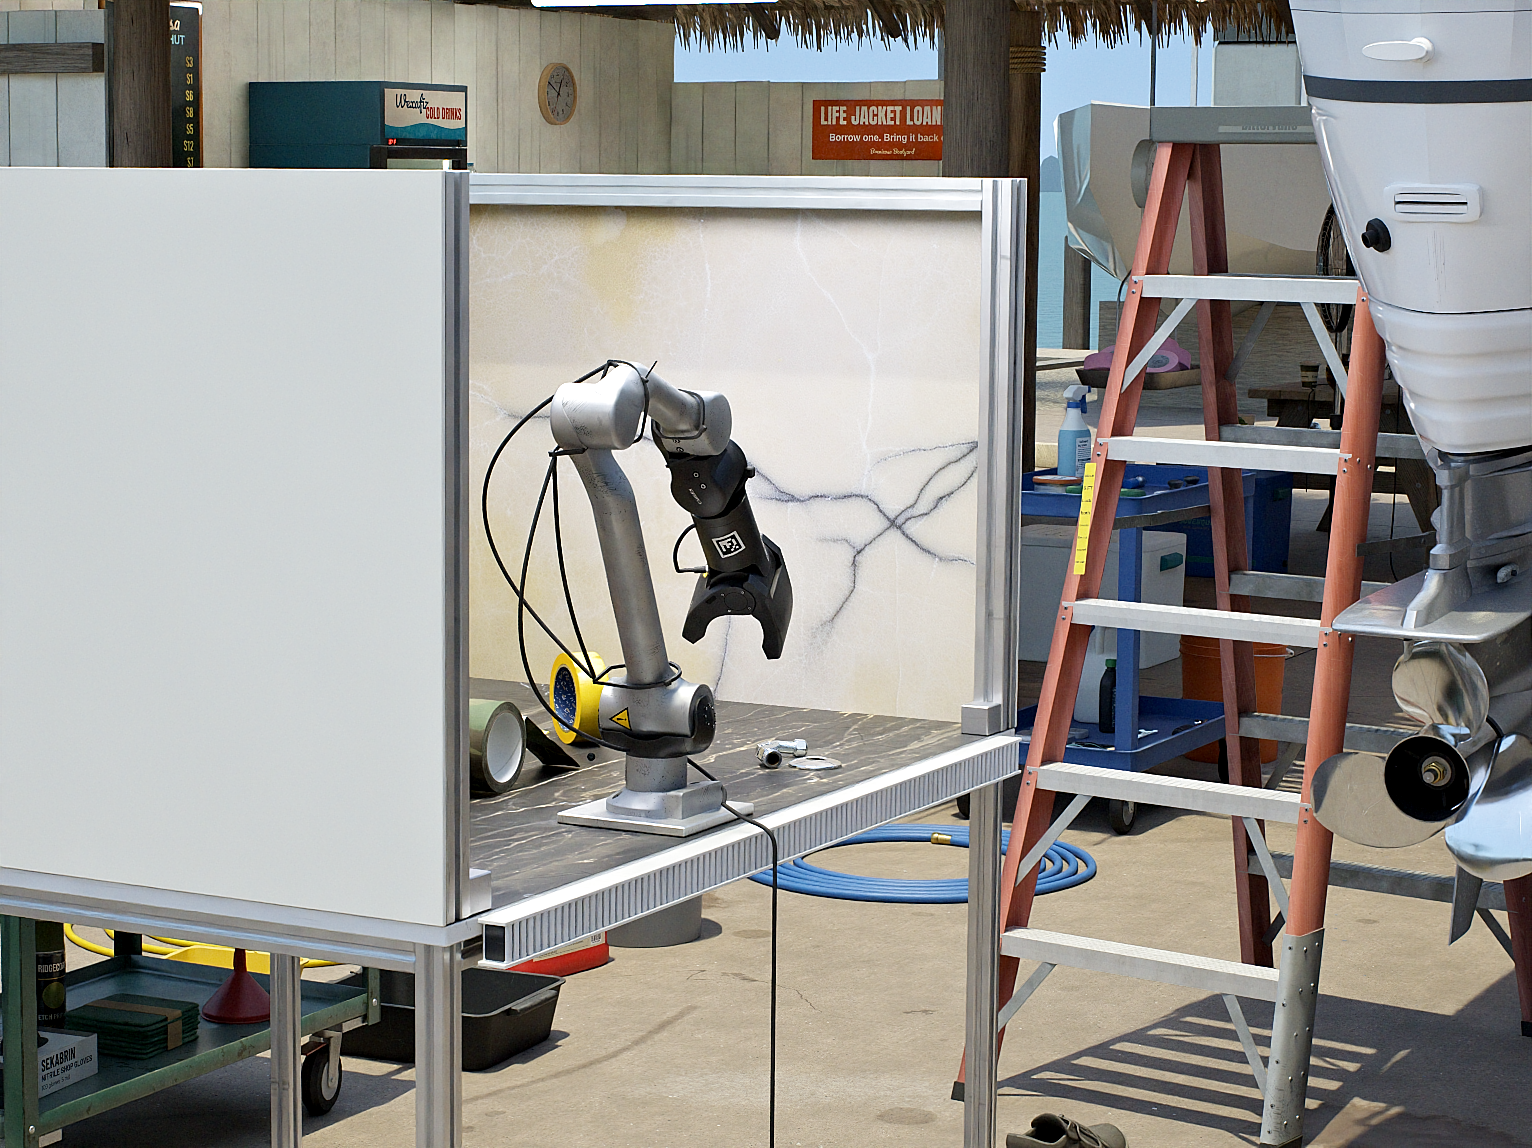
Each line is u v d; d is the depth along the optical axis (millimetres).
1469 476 4692
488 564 4456
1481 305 4572
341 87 13577
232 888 3092
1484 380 4624
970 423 4104
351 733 3011
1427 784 4723
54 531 3149
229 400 3038
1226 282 5772
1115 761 8098
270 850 3067
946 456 4124
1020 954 5765
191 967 5850
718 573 3633
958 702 4149
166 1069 5161
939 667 4157
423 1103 3034
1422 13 4422
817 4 17293
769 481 4244
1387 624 4578
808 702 4249
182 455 3069
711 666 4310
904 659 4179
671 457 3537
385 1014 5965
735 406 4256
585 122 16365
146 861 3137
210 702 3082
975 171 8812
